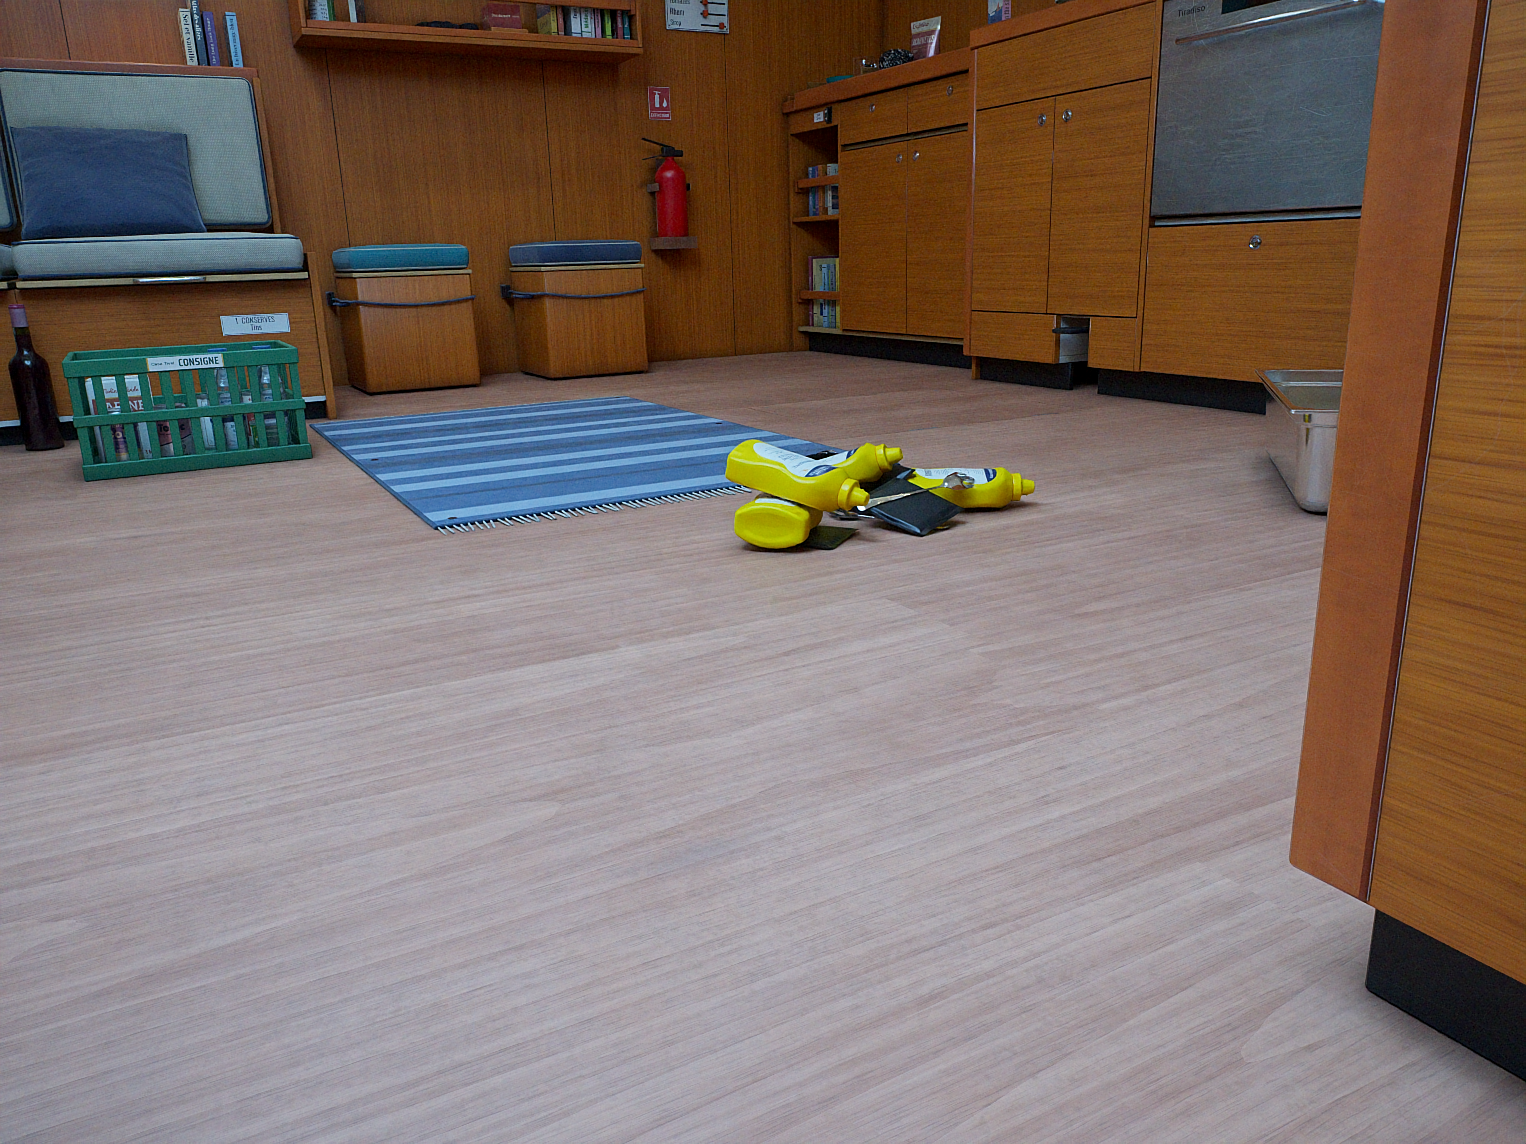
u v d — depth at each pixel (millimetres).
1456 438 464
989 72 2974
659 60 3887
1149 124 2548
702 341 4205
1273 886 669
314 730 937
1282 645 1064
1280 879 676
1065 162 2789
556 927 650
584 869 711
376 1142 495
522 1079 530
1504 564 455
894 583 1300
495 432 2501
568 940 637
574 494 1816
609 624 1185
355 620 1224
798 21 4097
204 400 2341
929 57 3373
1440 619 482
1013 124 2926
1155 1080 517
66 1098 527
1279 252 2312
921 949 619
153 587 1377
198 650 1143
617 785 823
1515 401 442
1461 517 467
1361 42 2094
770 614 1202
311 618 1236
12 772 875
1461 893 493
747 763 852
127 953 638
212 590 1356
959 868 699
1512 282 436
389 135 3534
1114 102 2625
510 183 3743
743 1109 507
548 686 1018
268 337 2737
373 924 658
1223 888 669
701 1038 554
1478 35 431
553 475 1981
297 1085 531
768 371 3676
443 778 842
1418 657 493
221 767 873
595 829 760
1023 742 873
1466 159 443
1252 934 624
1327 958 601
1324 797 543
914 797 791
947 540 1483
